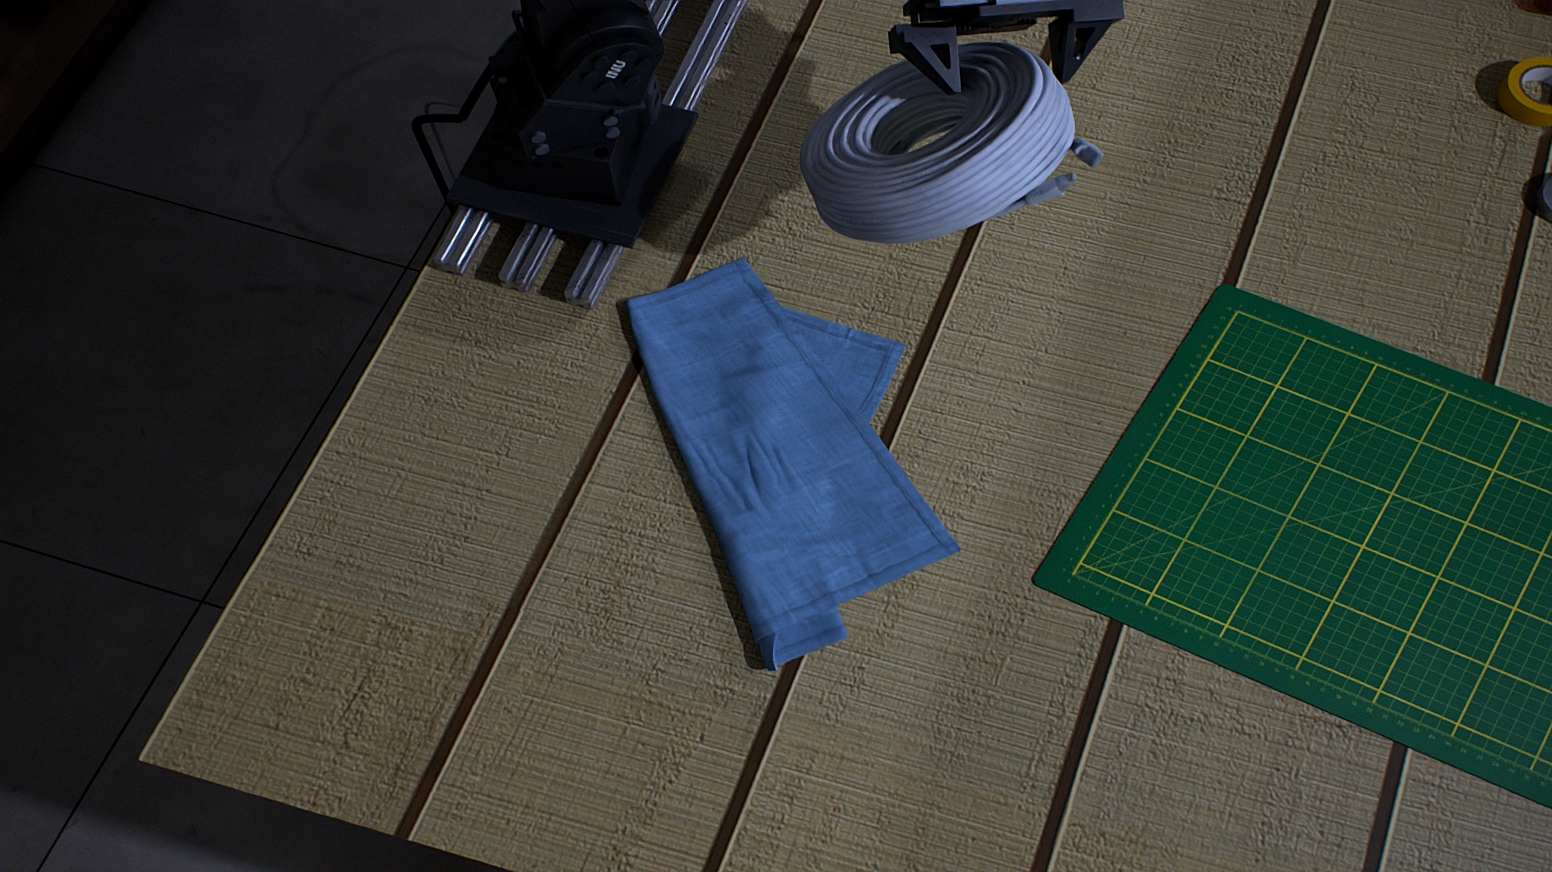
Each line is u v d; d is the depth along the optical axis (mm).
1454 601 970
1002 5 895
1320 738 937
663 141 1085
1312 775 928
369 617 968
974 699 946
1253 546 985
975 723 940
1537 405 1025
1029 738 936
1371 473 1006
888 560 982
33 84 2092
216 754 933
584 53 911
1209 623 964
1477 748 932
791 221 1088
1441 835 913
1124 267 1072
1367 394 1029
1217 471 1006
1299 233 1083
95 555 1907
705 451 1004
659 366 1032
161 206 2114
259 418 1983
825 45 1150
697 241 1082
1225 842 911
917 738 936
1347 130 1118
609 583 977
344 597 974
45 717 1824
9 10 2144
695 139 1117
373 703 946
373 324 2040
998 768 929
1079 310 1058
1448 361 1041
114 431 1976
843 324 1054
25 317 2043
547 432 1021
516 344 1048
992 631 964
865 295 1064
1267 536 988
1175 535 988
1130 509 995
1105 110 1126
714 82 1137
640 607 970
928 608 970
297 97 2188
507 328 1053
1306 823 916
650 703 945
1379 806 920
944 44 923
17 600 1883
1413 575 977
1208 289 1065
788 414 1022
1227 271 1070
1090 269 1072
